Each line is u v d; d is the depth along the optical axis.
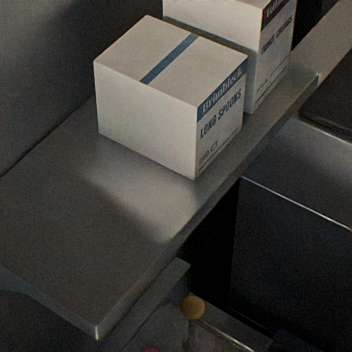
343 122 1.322
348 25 1.520
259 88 1.145
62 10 1.063
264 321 1.772
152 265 0.993
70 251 1.010
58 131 1.161
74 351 1.548
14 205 1.068
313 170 1.397
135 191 1.073
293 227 1.521
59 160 1.121
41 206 1.064
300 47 1.483
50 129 1.158
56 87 1.126
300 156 1.396
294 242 1.545
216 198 1.080
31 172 1.108
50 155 1.128
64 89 1.145
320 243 1.500
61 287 0.973
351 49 1.450
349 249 1.459
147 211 1.048
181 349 1.511
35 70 1.070
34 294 0.988
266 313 1.749
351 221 1.413
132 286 0.970
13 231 1.037
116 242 1.016
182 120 1.019
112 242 1.016
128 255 1.001
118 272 0.984
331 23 1.527
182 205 1.052
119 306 0.962
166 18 1.147
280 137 1.400
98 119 1.133
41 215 1.053
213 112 1.035
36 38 1.043
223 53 1.057
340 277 1.522
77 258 1.002
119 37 1.207
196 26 1.121
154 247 1.007
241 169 1.113
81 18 1.106
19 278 0.988
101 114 1.122
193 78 1.026
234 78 1.045
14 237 1.030
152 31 1.098
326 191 1.408
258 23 1.052
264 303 1.731
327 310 1.607
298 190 1.451
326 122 1.332
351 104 1.350
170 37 1.086
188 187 1.073
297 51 1.476
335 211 1.423
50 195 1.077
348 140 1.312
